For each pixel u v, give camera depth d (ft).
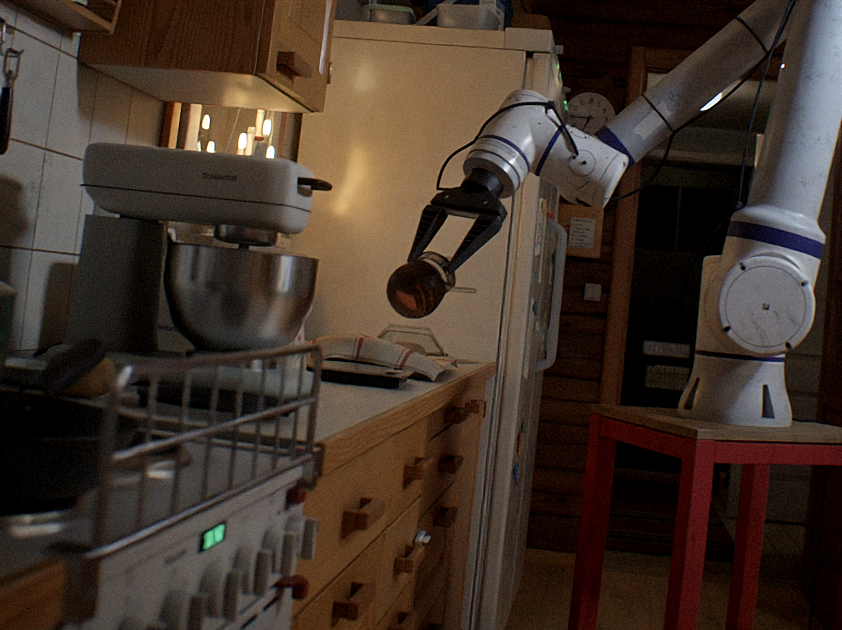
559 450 16.095
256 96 6.943
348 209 10.481
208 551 2.955
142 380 5.049
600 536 7.029
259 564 3.201
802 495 20.520
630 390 26.577
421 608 7.145
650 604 13.983
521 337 10.089
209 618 2.992
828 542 13.829
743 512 7.440
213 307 5.082
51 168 6.158
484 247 10.251
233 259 5.078
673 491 23.322
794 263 6.132
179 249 5.184
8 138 5.137
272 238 5.366
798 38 6.436
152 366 2.386
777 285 6.107
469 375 8.077
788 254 6.145
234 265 5.075
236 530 3.184
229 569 2.968
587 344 16.268
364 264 10.384
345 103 10.633
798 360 20.913
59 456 2.417
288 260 5.167
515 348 10.077
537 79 10.407
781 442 6.356
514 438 9.995
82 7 5.816
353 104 10.620
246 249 5.393
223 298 5.068
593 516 7.026
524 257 10.186
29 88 5.856
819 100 6.306
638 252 27.017
